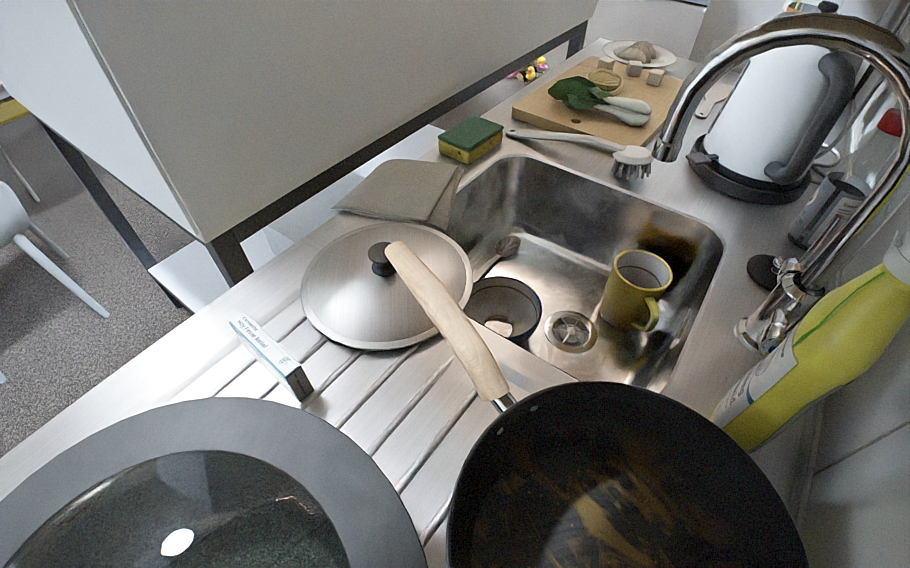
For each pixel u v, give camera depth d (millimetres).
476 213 688
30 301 1676
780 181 531
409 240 514
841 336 244
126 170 646
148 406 390
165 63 474
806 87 493
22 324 1596
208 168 578
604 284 694
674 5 4539
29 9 466
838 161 669
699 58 991
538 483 342
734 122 573
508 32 1021
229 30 514
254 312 466
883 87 670
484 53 982
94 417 381
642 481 342
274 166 665
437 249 508
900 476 237
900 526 217
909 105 255
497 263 727
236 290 487
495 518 325
